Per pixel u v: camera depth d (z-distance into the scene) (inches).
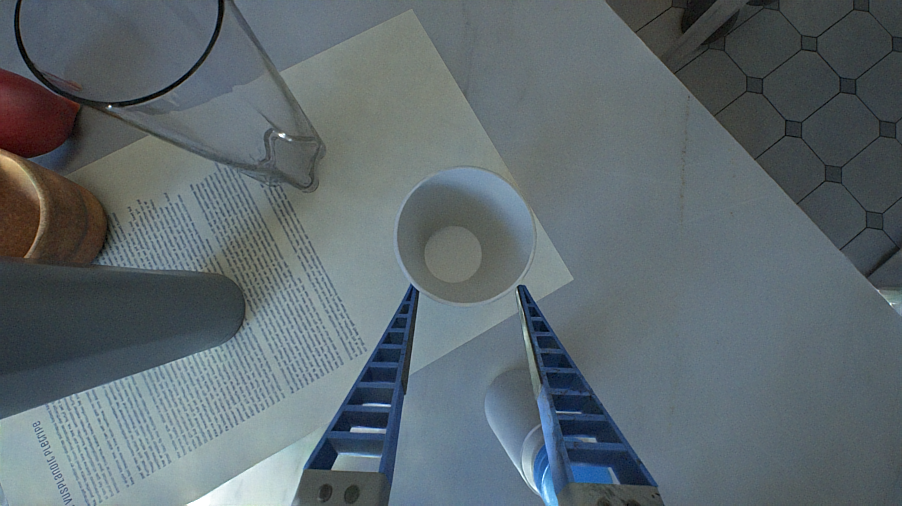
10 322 4.42
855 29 47.90
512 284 6.24
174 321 7.29
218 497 9.62
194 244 10.45
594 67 11.55
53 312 4.96
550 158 11.12
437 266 10.33
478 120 11.19
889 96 46.77
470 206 8.52
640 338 10.49
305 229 10.60
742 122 45.70
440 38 11.53
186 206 10.59
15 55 11.04
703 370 10.42
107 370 6.20
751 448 10.18
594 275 10.69
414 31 11.52
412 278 6.20
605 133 11.27
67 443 9.67
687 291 10.71
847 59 47.29
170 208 10.57
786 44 47.31
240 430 9.84
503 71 11.44
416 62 11.38
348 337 10.24
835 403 10.41
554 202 10.94
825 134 45.82
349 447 4.30
